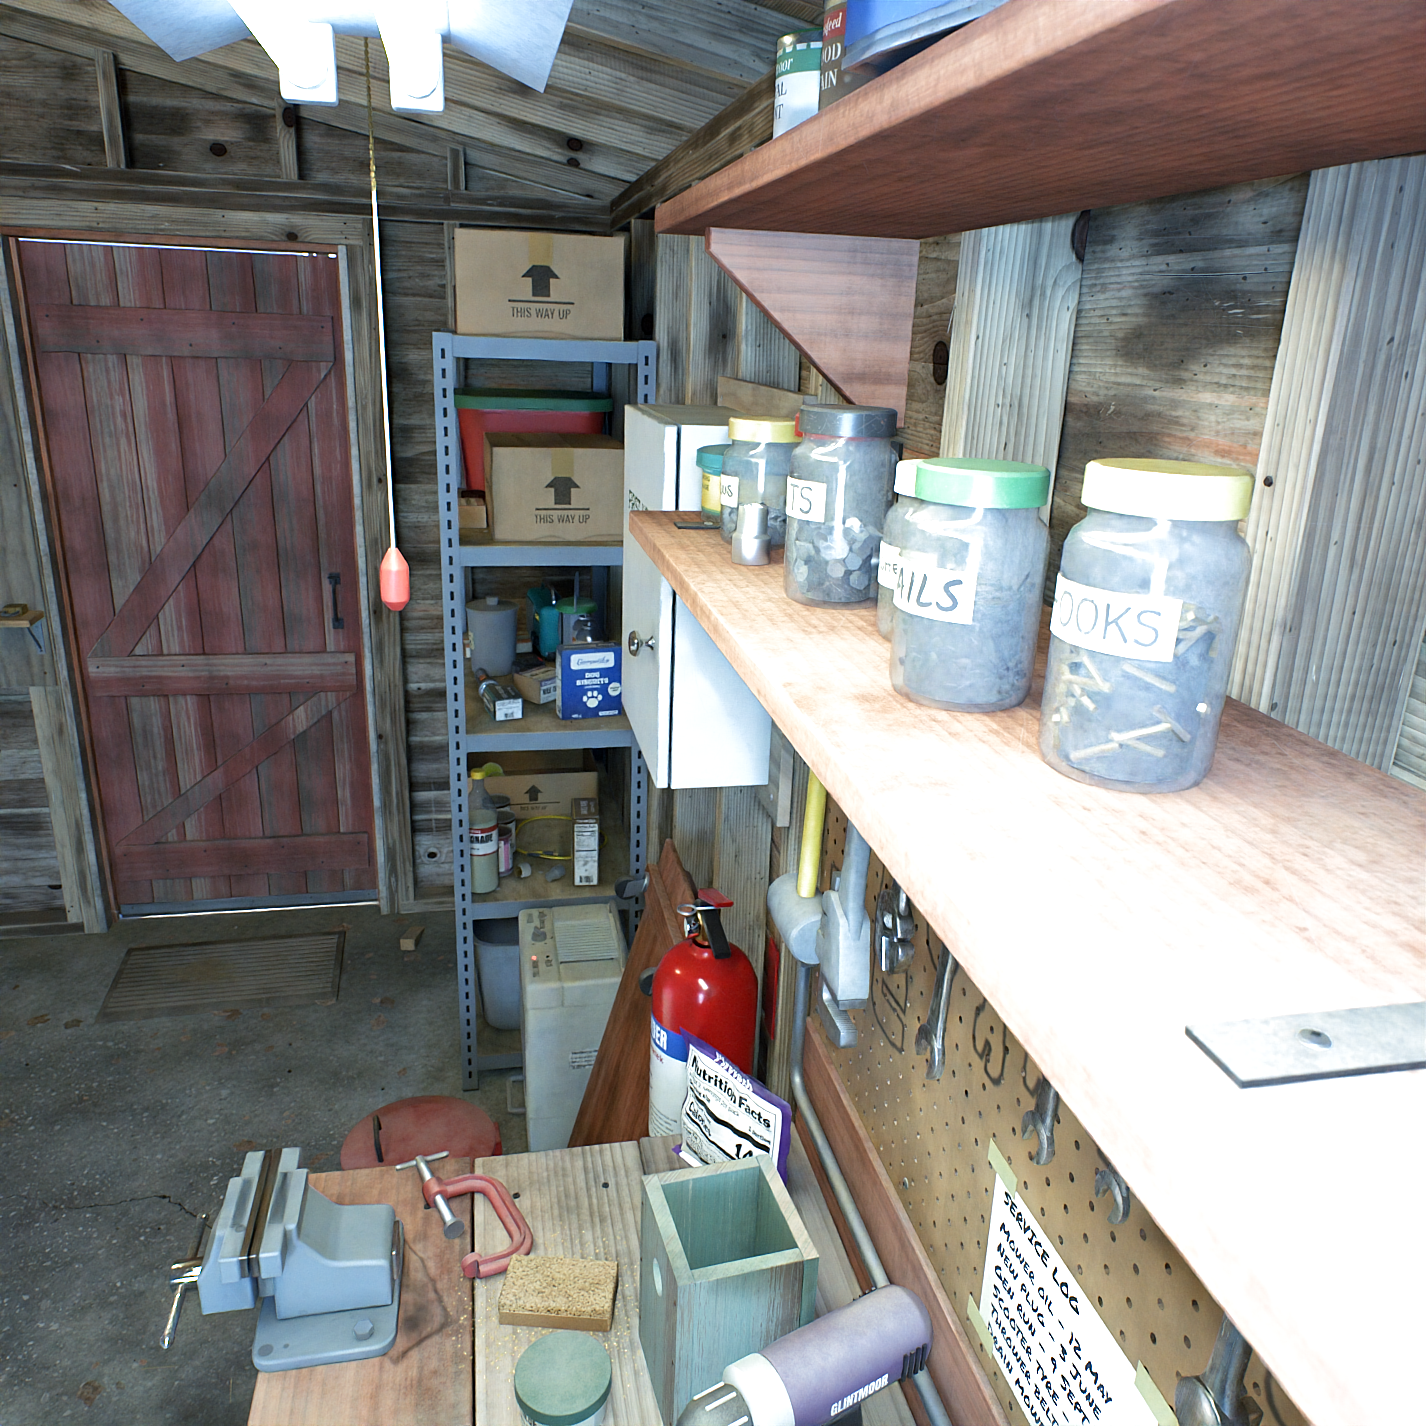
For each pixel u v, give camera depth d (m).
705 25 1.508
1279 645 0.568
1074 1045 0.295
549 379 3.287
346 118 2.929
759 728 1.460
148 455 3.124
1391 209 0.505
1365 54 0.319
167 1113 2.694
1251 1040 0.292
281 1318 1.074
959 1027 0.896
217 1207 2.418
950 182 0.615
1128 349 0.851
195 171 2.939
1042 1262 0.770
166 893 3.539
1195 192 0.766
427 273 3.129
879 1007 1.078
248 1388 2.016
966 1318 0.900
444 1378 1.040
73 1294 2.191
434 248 3.113
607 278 2.313
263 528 3.248
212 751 3.425
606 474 2.460
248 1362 2.065
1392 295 0.519
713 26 1.510
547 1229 1.215
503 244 2.261
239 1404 1.985
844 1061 1.189
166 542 3.206
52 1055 2.883
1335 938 0.351
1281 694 0.578
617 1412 1.014
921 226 0.864
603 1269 1.130
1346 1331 0.209
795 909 1.127
